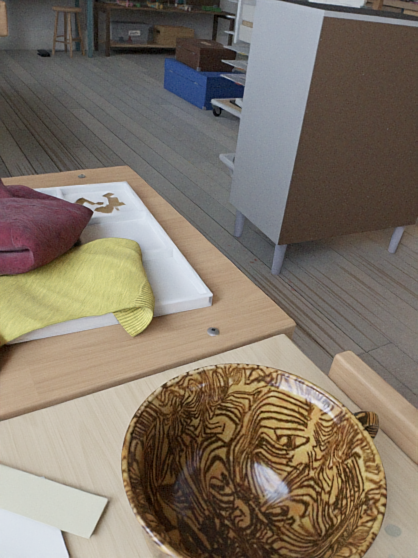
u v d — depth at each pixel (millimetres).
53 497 205
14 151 2616
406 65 1537
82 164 2554
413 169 1821
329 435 187
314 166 1600
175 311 326
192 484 202
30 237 308
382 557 200
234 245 1994
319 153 1579
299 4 1411
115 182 472
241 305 342
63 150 2699
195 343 303
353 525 154
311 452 196
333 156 1612
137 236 402
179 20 5824
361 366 278
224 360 293
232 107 3382
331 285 1817
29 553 185
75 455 227
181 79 3896
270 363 295
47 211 347
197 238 416
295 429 200
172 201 2285
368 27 1399
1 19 573
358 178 1719
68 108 3401
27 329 279
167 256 379
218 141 3114
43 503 202
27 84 3872
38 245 309
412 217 1977
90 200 449
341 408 185
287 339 316
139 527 201
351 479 172
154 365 284
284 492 202
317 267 1917
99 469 222
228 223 2155
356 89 1503
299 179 1602
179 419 192
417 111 1668
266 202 1743
